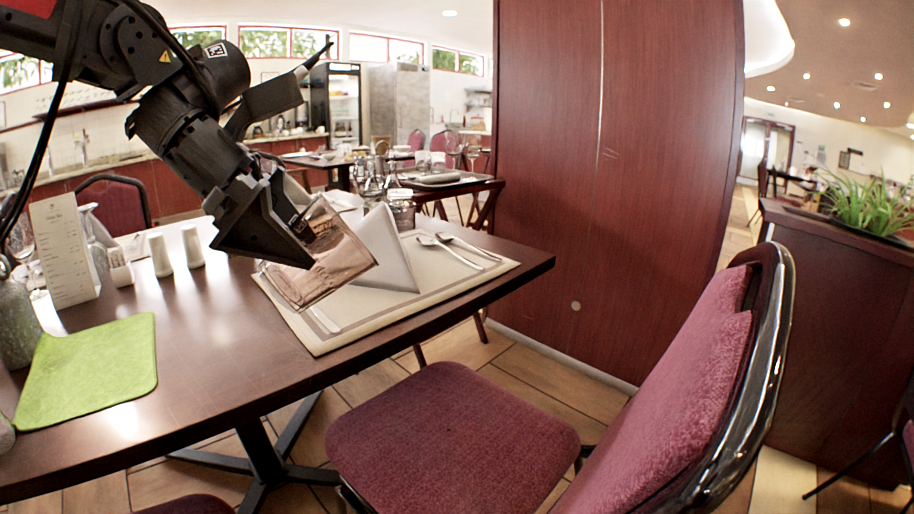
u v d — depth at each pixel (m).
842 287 0.581
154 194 3.278
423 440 0.574
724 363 0.170
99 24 0.138
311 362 0.379
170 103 0.211
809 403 0.667
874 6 0.857
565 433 0.581
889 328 0.440
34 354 0.269
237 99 4.234
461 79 7.107
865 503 0.360
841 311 0.585
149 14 0.133
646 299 1.141
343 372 0.388
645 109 0.992
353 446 0.559
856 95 2.849
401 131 5.428
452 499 0.457
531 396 1.282
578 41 1.091
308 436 1.068
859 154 5.030
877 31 1.092
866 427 0.470
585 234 1.282
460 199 4.584
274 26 4.303
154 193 3.275
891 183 4.112
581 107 1.164
